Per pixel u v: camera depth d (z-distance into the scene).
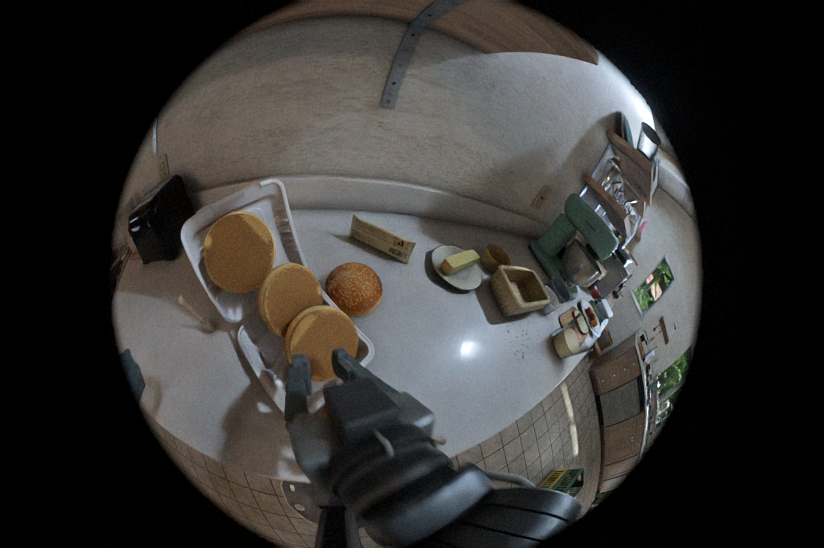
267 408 0.175
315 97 0.239
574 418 1.041
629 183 0.416
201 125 0.121
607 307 0.621
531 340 0.397
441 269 0.435
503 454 0.819
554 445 0.841
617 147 0.274
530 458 0.776
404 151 0.414
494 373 0.317
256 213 0.203
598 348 1.545
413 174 0.476
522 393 0.298
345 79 0.223
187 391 0.104
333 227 0.442
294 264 0.228
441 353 0.320
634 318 1.118
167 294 0.163
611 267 0.737
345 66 0.193
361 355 0.268
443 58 0.201
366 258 0.409
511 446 0.866
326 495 0.350
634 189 0.395
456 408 0.259
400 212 0.553
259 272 0.191
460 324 0.371
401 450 0.060
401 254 0.415
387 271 0.404
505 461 0.775
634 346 0.845
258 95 0.167
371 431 0.066
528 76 0.206
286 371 0.222
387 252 0.426
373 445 0.059
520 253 0.658
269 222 0.227
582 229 0.489
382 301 0.354
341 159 0.392
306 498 0.296
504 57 0.171
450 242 0.541
